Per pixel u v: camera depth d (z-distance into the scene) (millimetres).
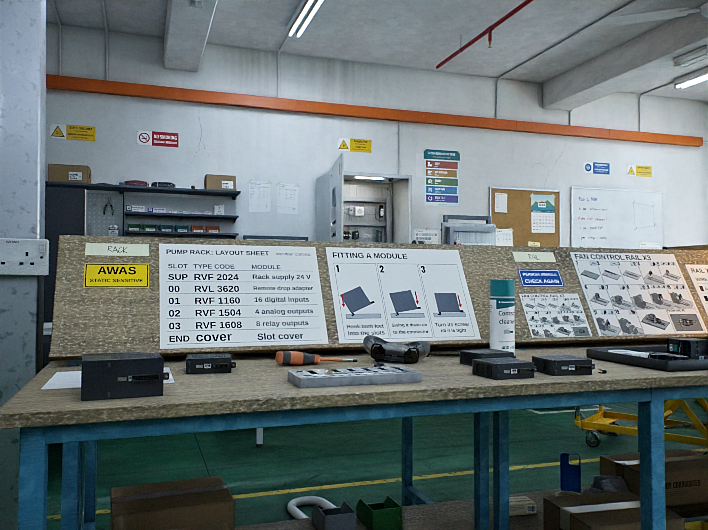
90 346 1500
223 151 6031
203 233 5716
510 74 6862
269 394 1106
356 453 3721
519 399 1273
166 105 5874
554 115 7220
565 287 2011
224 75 6047
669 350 1683
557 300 1975
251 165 6113
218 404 1045
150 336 1552
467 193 6852
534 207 7101
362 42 5952
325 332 1692
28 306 1562
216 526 1635
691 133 7842
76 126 5627
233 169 6058
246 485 3139
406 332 1763
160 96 5786
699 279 2200
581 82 6539
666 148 7717
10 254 1515
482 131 6923
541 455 3702
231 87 6066
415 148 6666
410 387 1183
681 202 7777
